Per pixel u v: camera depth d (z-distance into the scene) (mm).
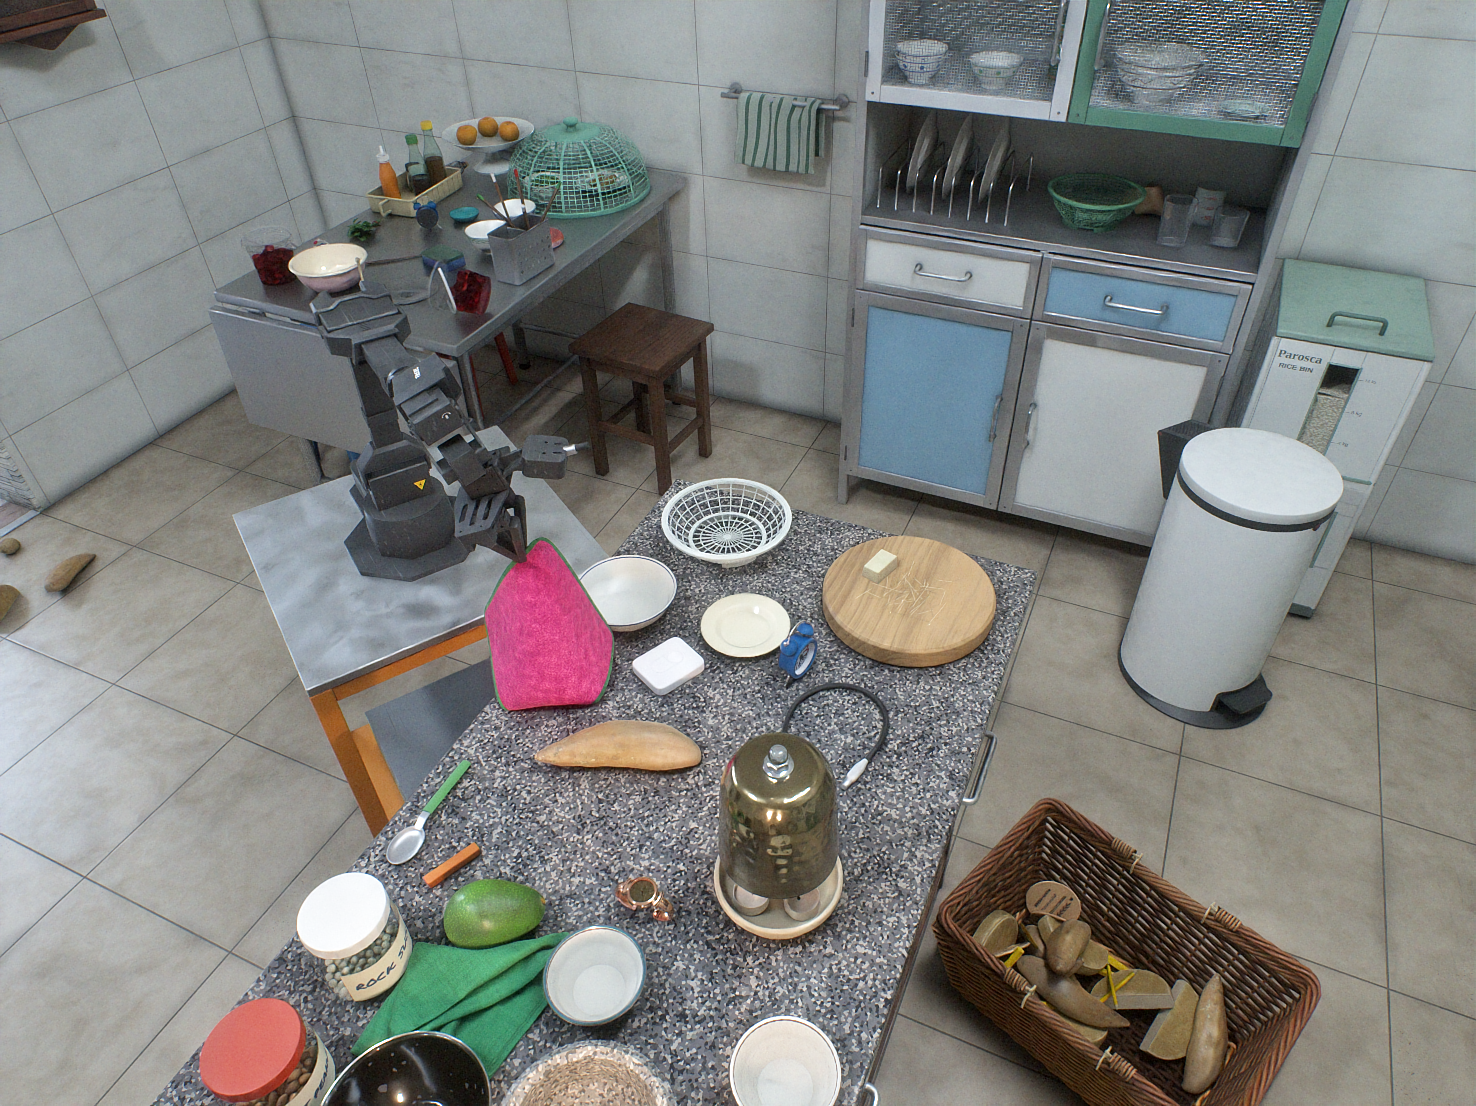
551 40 2863
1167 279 2143
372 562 1539
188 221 3176
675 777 1191
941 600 1367
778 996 986
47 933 1937
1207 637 2144
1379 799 2111
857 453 2770
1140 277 2164
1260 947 1609
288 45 3262
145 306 3116
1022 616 1391
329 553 1571
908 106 2508
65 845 2088
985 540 2788
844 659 1333
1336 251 2353
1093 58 1949
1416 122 2141
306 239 3619
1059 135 2441
